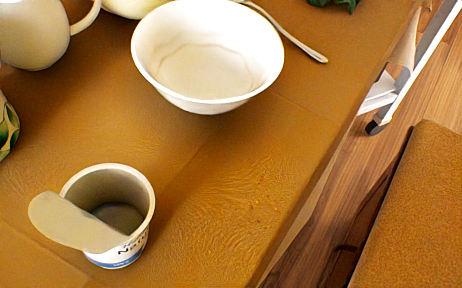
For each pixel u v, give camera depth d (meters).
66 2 0.534
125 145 0.430
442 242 0.733
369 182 1.340
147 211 0.351
